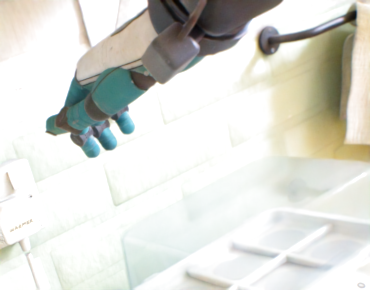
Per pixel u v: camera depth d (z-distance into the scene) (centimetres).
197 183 87.3
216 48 34.3
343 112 99.9
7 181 67.1
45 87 72.2
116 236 80.8
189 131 85.1
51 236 75.4
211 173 88.5
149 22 36.1
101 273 80.6
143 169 81.6
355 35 88.1
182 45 26.9
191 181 86.6
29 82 71.0
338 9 98.7
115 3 75.7
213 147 87.9
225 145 89.5
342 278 63.7
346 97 98.4
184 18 33.0
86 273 79.0
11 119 70.4
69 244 77.0
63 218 75.9
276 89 93.4
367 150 108.1
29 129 72.0
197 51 27.1
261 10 32.4
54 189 74.7
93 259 79.3
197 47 27.0
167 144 83.3
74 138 49.0
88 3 73.0
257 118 92.1
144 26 36.2
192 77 84.1
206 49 34.2
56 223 75.5
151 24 36.0
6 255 72.4
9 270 73.1
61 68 72.9
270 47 90.5
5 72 69.3
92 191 77.7
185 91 83.8
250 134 91.7
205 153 87.3
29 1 69.5
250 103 90.8
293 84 95.3
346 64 95.8
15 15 68.8
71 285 78.0
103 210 79.1
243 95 90.1
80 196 76.8
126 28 38.1
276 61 92.6
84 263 78.7
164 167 83.5
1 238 65.7
